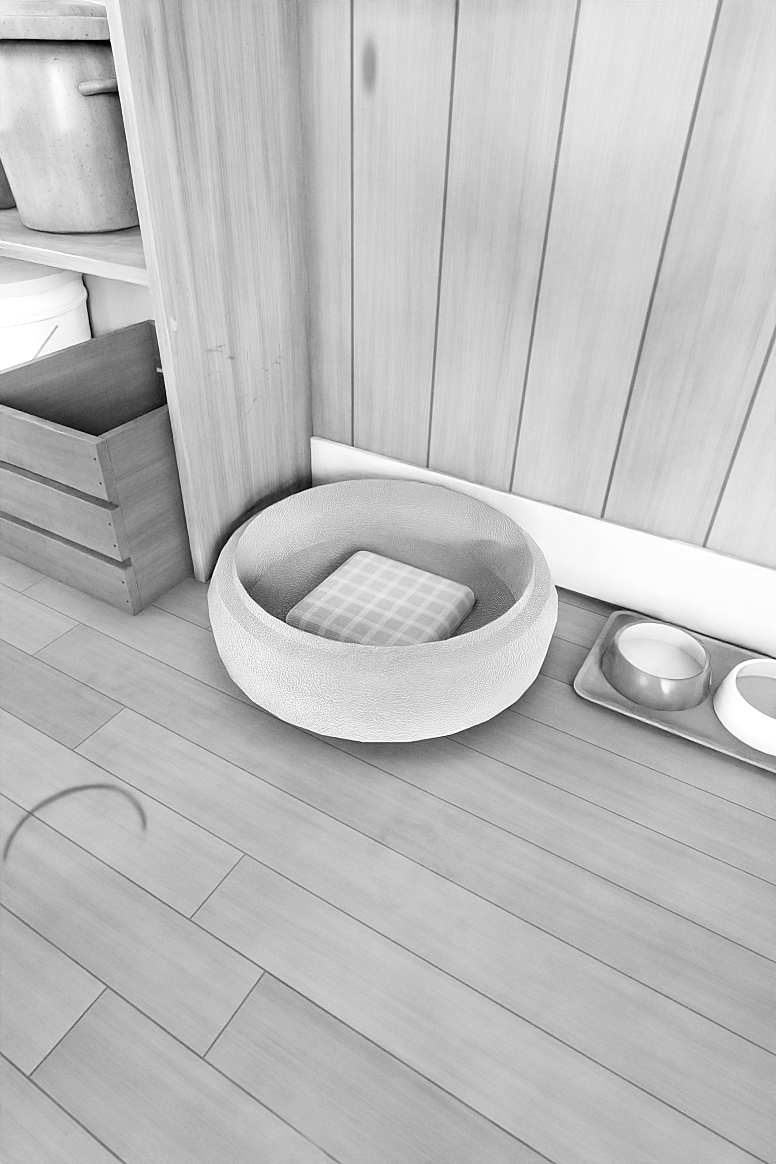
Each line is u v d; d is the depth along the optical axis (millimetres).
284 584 1079
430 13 845
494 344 1005
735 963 673
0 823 780
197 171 865
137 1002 637
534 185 879
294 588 1072
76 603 1084
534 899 720
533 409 1023
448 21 840
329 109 961
